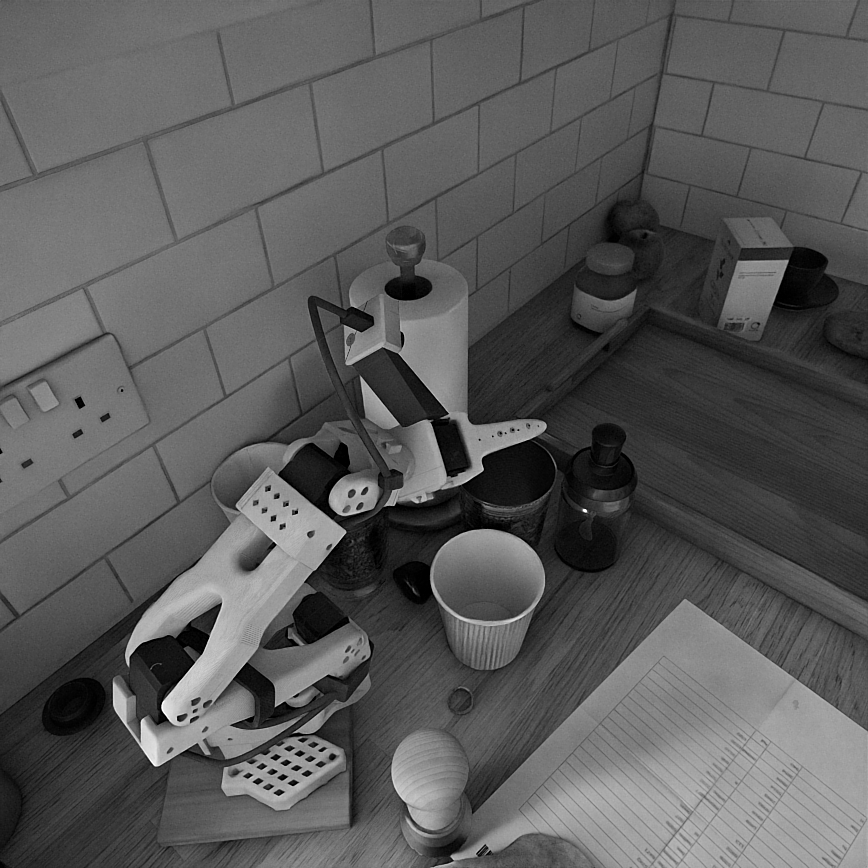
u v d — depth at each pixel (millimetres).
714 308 892
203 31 129
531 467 615
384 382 413
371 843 480
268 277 586
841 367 853
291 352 648
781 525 664
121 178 451
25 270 428
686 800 494
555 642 589
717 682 558
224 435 625
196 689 344
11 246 416
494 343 910
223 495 627
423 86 635
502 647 539
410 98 629
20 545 508
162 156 467
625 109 973
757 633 590
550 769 513
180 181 485
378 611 617
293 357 653
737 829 480
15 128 391
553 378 781
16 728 547
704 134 1019
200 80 465
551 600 620
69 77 402
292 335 639
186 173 486
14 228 413
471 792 503
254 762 501
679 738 527
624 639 590
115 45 118
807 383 813
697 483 706
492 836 481
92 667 584
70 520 533
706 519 641
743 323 879
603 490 567
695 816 487
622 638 590
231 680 362
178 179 483
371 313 409
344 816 481
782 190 993
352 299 559
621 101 953
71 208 434
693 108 1009
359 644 446
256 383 629
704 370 842
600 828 483
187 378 564
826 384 798
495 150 768
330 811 483
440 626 604
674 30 967
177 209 492
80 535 547
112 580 594
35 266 432
